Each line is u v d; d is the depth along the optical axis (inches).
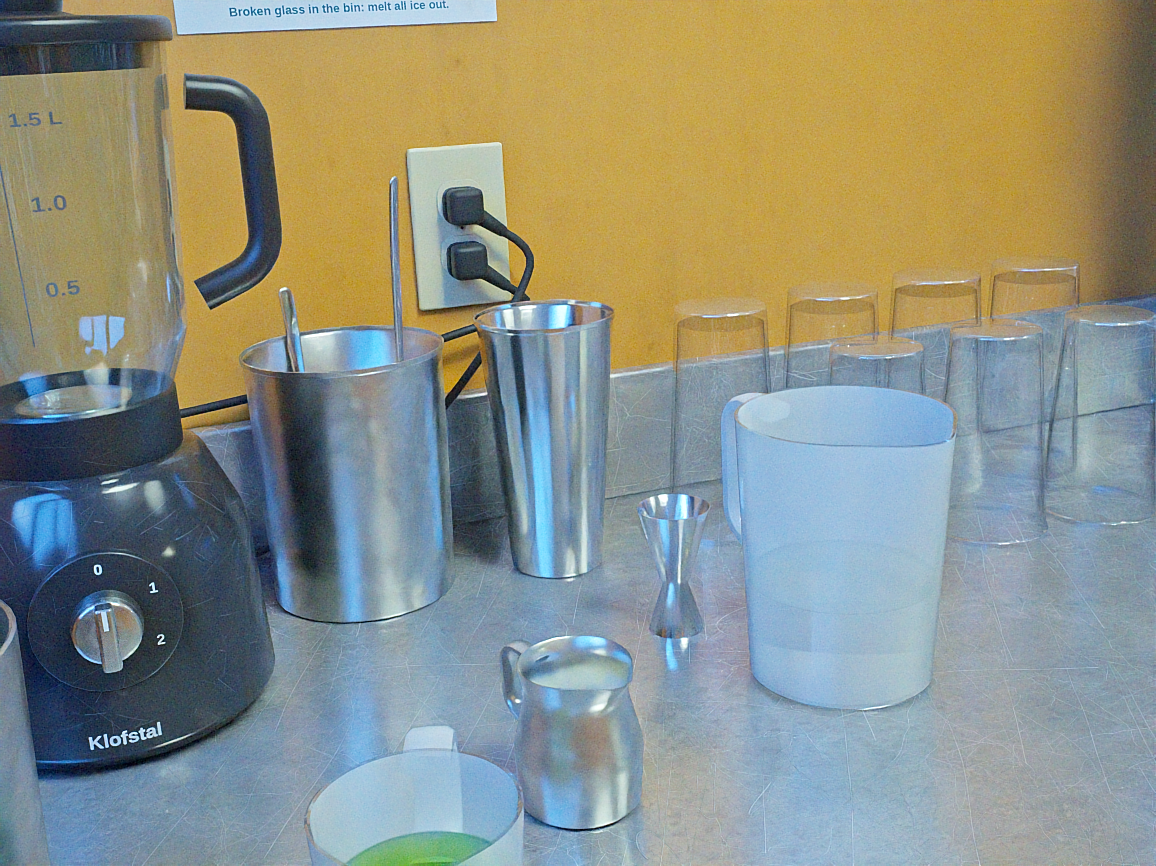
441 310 37.61
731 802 24.31
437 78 35.84
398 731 27.36
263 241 27.29
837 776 24.98
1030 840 22.79
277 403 31.08
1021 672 28.57
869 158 41.33
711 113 39.00
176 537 26.04
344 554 31.92
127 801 25.30
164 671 26.06
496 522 38.83
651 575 34.54
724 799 24.41
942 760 25.35
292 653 31.10
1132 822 23.16
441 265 37.04
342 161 35.51
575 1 36.65
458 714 27.93
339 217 35.88
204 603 26.53
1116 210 45.36
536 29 36.46
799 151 40.38
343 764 26.21
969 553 34.98
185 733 26.54
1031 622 30.88
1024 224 44.13
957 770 24.99
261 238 27.27
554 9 36.50
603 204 38.53
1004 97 42.52
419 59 35.53
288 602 33.13
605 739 23.26
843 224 41.62
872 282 42.58
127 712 25.84
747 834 23.33
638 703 28.02
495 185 36.99
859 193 41.53
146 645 25.66
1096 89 43.73
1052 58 42.79
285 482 31.74
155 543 25.73
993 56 41.97
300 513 31.81
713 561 35.25
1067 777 24.60
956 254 43.46
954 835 23.02
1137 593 32.14
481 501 38.77
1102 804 23.72
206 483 27.17
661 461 40.61
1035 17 42.15
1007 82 42.41
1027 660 29.08
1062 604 31.73
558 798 23.41
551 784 23.36
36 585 24.98
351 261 36.31
